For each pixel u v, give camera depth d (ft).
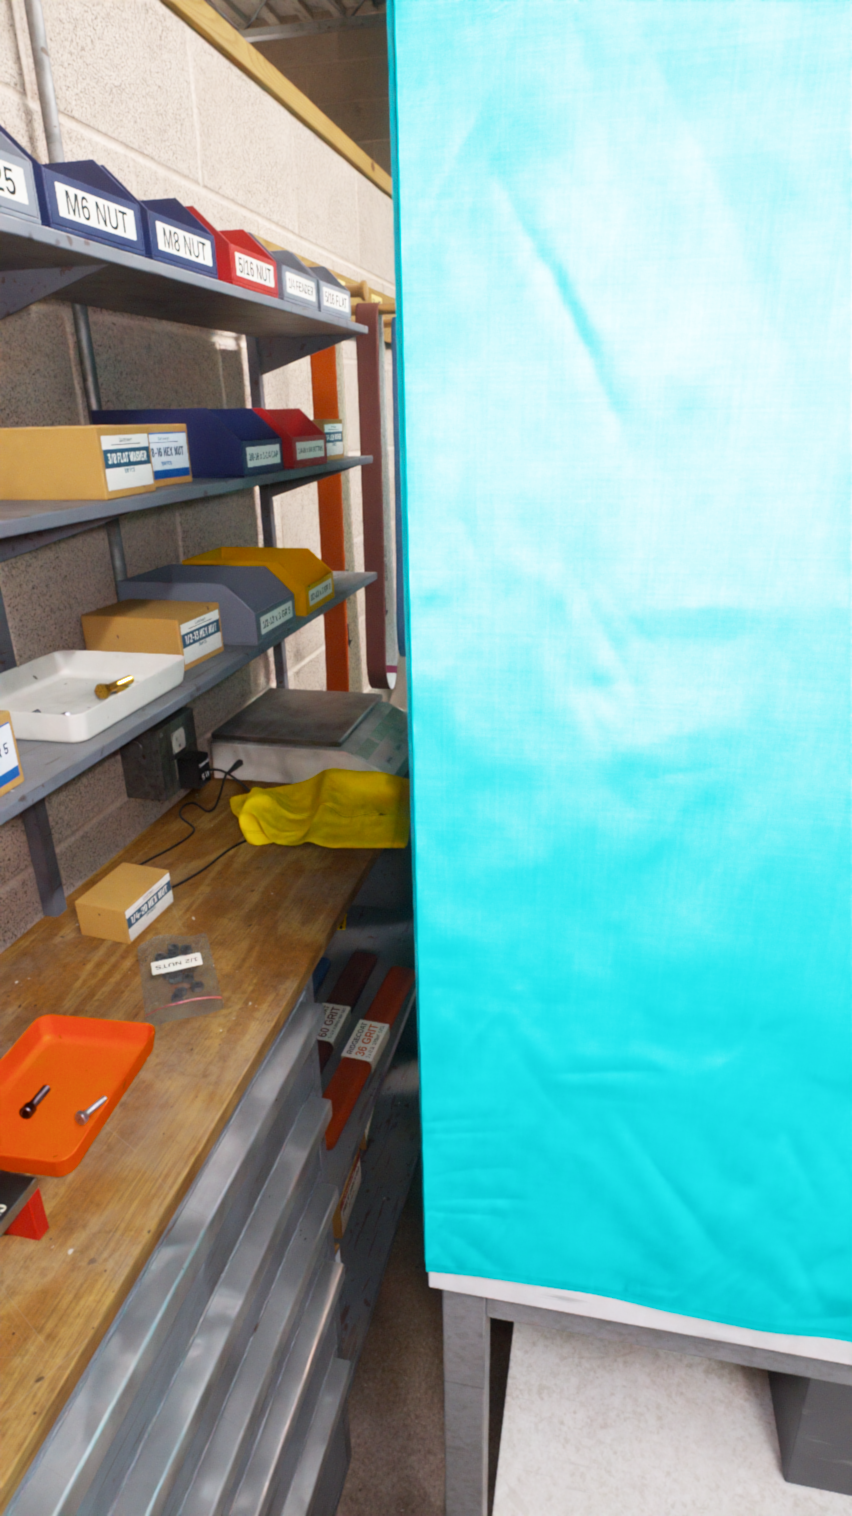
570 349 1.453
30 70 3.005
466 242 1.421
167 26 3.823
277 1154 2.908
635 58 1.288
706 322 1.401
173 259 2.650
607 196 1.361
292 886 3.495
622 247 1.383
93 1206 2.091
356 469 6.885
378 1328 4.823
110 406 3.600
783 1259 2.107
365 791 4.205
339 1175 3.820
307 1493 3.297
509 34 1.305
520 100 1.334
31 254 2.208
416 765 1.801
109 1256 1.965
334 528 5.562
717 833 1.729
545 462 1.529
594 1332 2.419
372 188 6.791
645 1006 1.928
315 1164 3.330
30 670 2.950
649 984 1.903
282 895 3.431
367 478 6.367
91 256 2.257
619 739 1.702
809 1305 2.156
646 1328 2.370
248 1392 2.649
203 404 4.374
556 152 1.351
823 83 1.253
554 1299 2.354
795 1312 2.170
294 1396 3.048
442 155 1.380
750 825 1.706
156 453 2.855
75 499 2.469
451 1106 2.143
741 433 1.449
